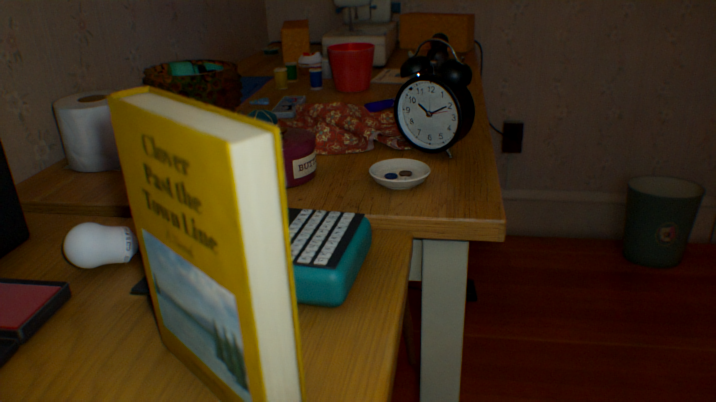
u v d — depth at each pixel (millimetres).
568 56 1836
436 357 789
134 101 341
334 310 465
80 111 783
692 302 1689
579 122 1922
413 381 1429
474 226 646
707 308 1657
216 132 275
